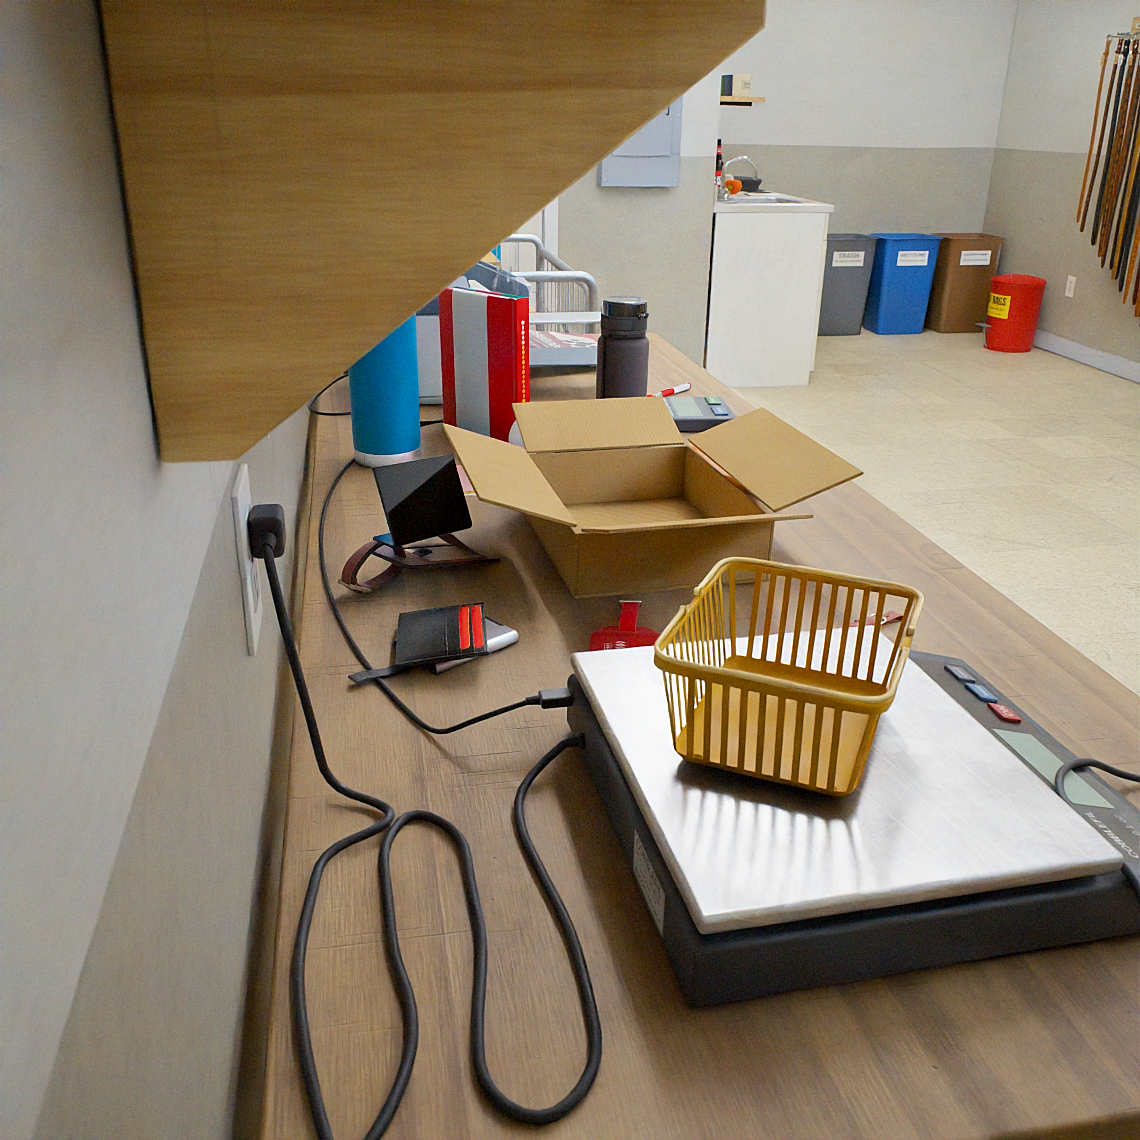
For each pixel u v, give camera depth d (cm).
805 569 75.0
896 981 59.5
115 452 37.9
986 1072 53.9
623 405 133.2
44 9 32.1
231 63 39.9
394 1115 51.2
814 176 685.3
